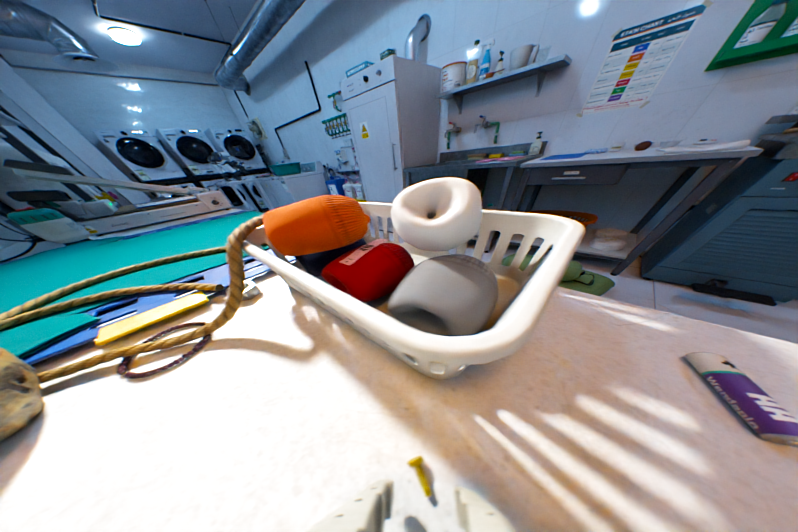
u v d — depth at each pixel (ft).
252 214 2.032
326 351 0.520
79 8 6.689
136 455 0.364
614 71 3.758
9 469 0.366
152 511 0.299
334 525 0.182
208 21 7.926
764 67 2.983
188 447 0.366
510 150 5.438
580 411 0.350
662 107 3.695
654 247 4.401
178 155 11.116
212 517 0.287
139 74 10.310
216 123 12.944
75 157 10.134
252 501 0.297
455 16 4.541
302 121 9.816
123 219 2.238
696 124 3.598
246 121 13.023
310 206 0.520
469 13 4.388
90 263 1.227
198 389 0.465
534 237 0.561
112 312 0.731
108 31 7.747
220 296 0.815
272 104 10.376
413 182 6.023
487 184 6.415
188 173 11.611
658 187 4.323
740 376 0.335
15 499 0.328
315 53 7.171
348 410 0.391
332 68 7.140
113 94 10.066
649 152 3.377
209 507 0.296
